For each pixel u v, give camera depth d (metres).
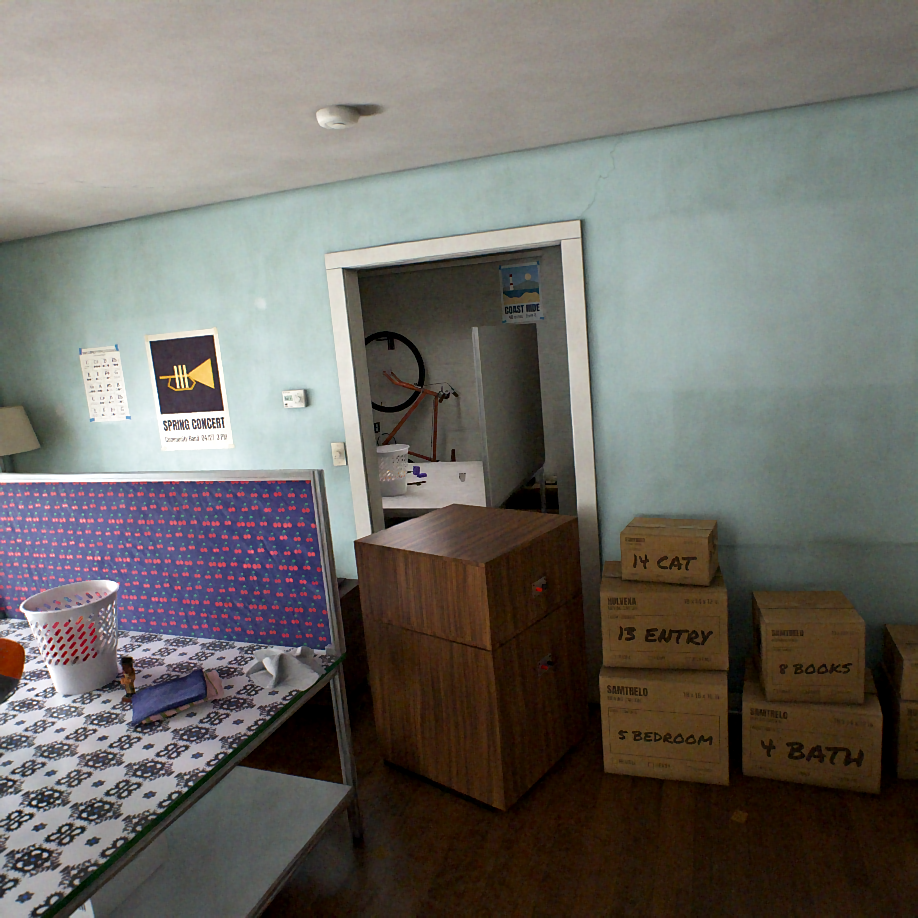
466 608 2.466
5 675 1.791
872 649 2.853
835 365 2.699
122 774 1.779
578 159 2.848
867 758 2.464
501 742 2.497
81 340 3.817
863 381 2.679
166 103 1.993
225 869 2.079
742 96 2.402
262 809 2.344
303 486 2.318
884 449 2.701
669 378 2.901
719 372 2.836
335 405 3.406
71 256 3.731
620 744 2.706
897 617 2.800
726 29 1.810
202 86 1.893
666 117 2.590
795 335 2.723
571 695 2.869
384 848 2.438
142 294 3.634
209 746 1.878
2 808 1.673
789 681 2.542
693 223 2.760
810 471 2.800
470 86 2.088
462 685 2.551
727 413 2.856
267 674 2.250
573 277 2.926
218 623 2.566
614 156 2.803
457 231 3.059
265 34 1.613
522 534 2.665
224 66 1.774
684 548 2.649
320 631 2.409
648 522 2.869
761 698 2.604
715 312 2.798
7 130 2.076
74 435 3.961
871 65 2.172
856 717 2.453
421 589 2.590
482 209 3.007
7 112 1.932
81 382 3.872
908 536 2.732
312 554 2.358
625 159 2.793
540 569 2.646
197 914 1.914
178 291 3.562
